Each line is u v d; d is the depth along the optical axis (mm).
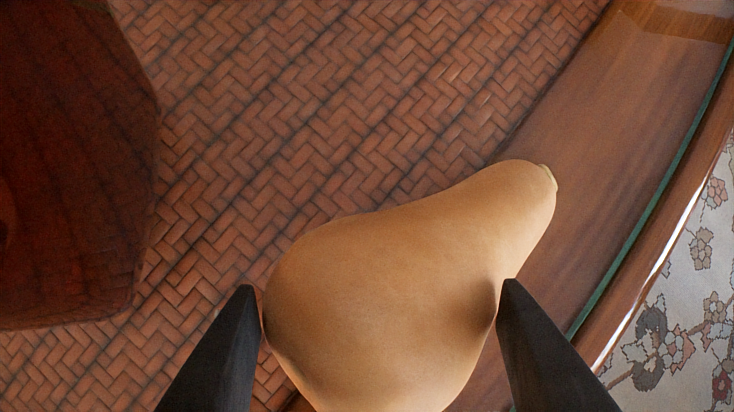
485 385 211
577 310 222
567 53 246
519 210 179
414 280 142
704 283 799
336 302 139
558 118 235
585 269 225
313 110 222
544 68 242
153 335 198
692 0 265
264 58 223
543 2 249
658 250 226
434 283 145
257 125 218
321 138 221
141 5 219
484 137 231
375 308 137
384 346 136
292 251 158
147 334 198
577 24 250
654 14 257
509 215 176
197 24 221
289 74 223
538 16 247
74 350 192
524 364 133
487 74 237
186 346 199
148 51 216
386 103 227
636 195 235
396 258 146
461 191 182
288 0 229
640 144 240
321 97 224
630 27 252
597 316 216
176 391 117
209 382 120
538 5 248
